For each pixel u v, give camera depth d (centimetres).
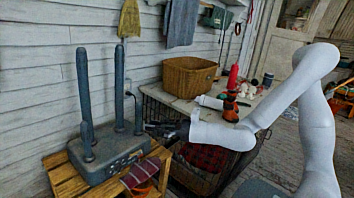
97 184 57.3
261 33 295.3
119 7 71.4
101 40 70.6
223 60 183.0
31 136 60.2
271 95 46.3
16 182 61.8
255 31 284.8
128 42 82.9
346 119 248.8
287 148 160.7
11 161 57.8
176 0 80.0
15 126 55.1
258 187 79.9
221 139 49.8
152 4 77.9
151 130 55.0
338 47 331.3
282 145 164.8
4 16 44.8
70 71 64.7
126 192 87.6
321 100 44.7
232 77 109.4
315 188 45.2
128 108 98.3
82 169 56.7
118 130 76.1
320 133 43.1
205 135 51.0
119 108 72.4
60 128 68.5
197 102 87.8
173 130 52.6
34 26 50.6
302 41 274.6
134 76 93.3
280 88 44.6
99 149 64.5
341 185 124.0
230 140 48.7
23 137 58.3
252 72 323.7
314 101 45.0
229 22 134.4
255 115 47.8
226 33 166.4
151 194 88.9
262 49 300.0
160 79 111.8
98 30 68.3
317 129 43.3
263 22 288.2
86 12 61.6
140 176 65.0
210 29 139.4
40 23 51.2
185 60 112.2
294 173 129.5
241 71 244.6
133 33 72.7
